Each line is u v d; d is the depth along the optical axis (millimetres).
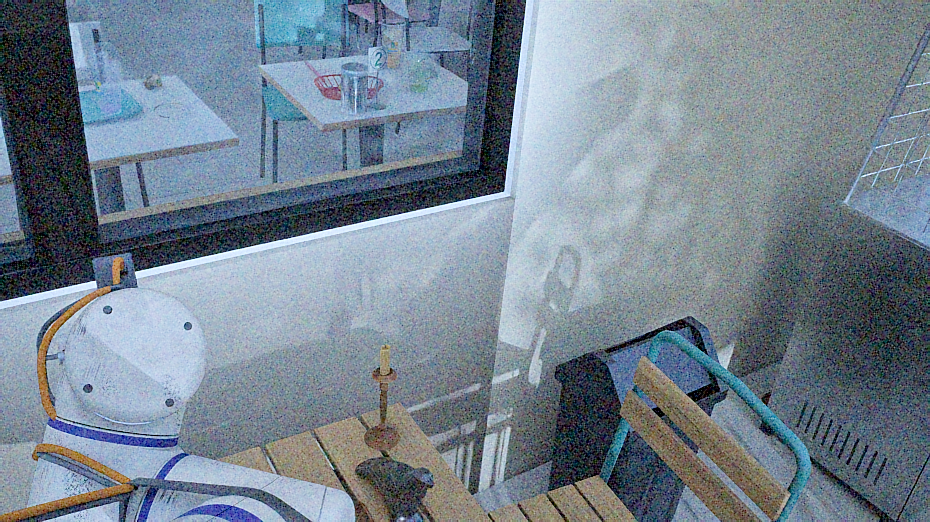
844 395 2309
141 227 1472
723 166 2201
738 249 2436
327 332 1708
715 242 2350
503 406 2158
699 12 1873
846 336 2263
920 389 2108
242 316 1572
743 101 2118
